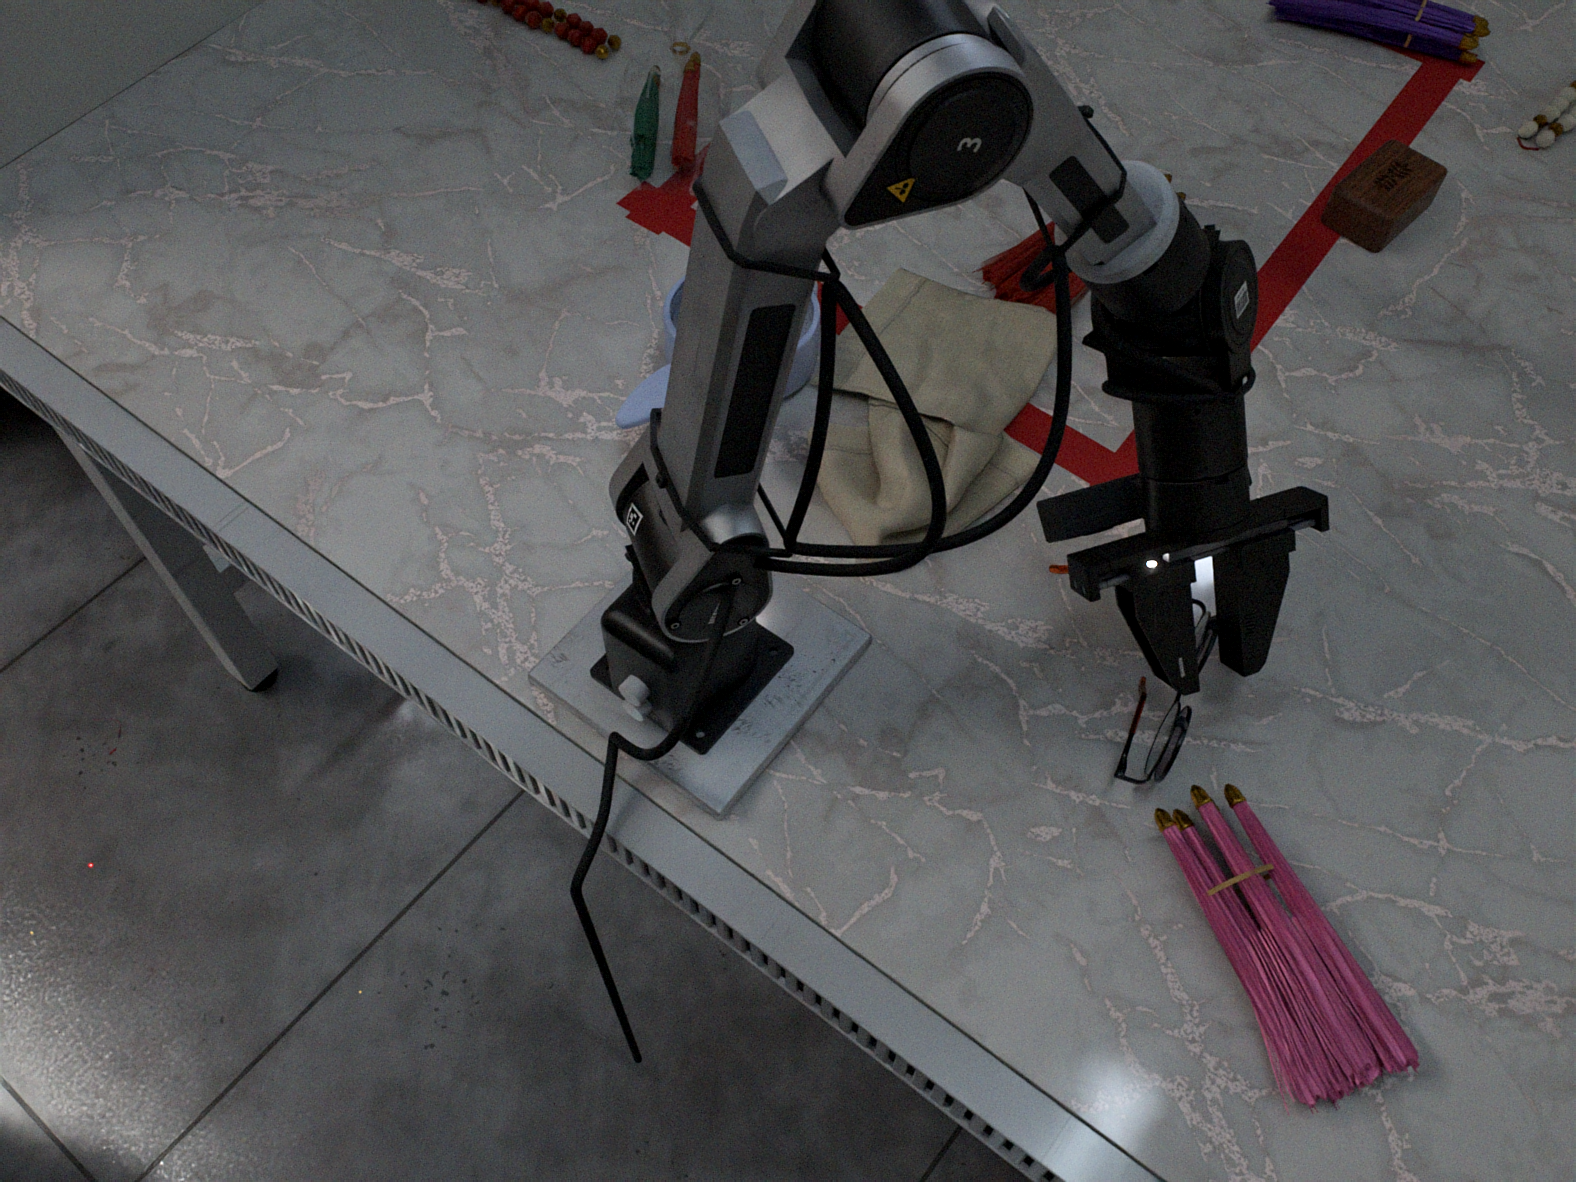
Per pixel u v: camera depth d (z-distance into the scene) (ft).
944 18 1.615
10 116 3.474
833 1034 4.649
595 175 3.514
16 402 6.118
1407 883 2.511
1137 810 2.587
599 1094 4.545
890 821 2.576
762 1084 4.562
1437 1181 2.242
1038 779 2.621
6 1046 4.628
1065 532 2.584
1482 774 2.626
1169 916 2.478
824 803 2.595
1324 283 3.312
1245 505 2.417
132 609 5.544
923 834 2.562
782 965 2.442
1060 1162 2.267
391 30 3.827
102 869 4.960
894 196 1.673
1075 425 3.080
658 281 3.316
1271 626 2.565
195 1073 4.581
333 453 3.038
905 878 2.516
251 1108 4.522
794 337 1.917
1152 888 2.506
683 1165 4.429
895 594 2.842
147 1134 4.479
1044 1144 2.281
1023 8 3.879
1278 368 3.169
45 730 5.256
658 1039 4.640
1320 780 2.620
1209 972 2.424
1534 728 2.678
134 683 5.365
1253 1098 2.311
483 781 5.143
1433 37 3.682
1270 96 3.677
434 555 2.894
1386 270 3.335
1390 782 2.618
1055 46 3.789
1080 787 2.612
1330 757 2.645
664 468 2.220
